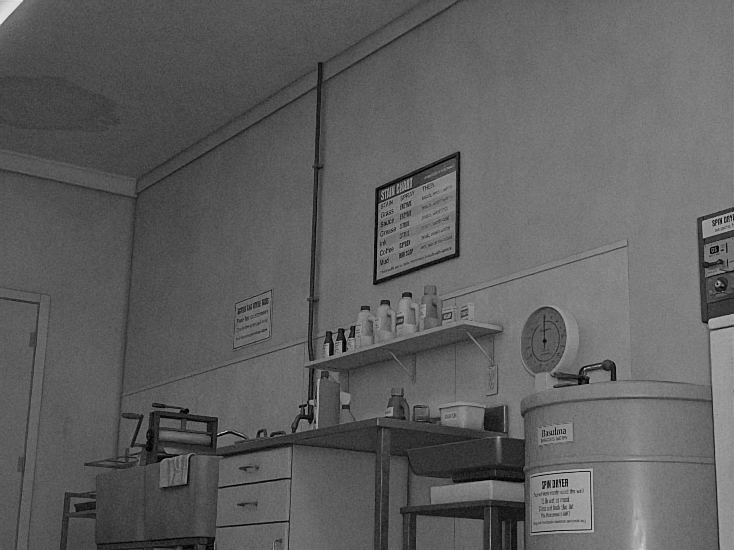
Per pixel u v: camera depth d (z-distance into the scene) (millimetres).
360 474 5300
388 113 6056
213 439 6388
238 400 6837
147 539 6051
